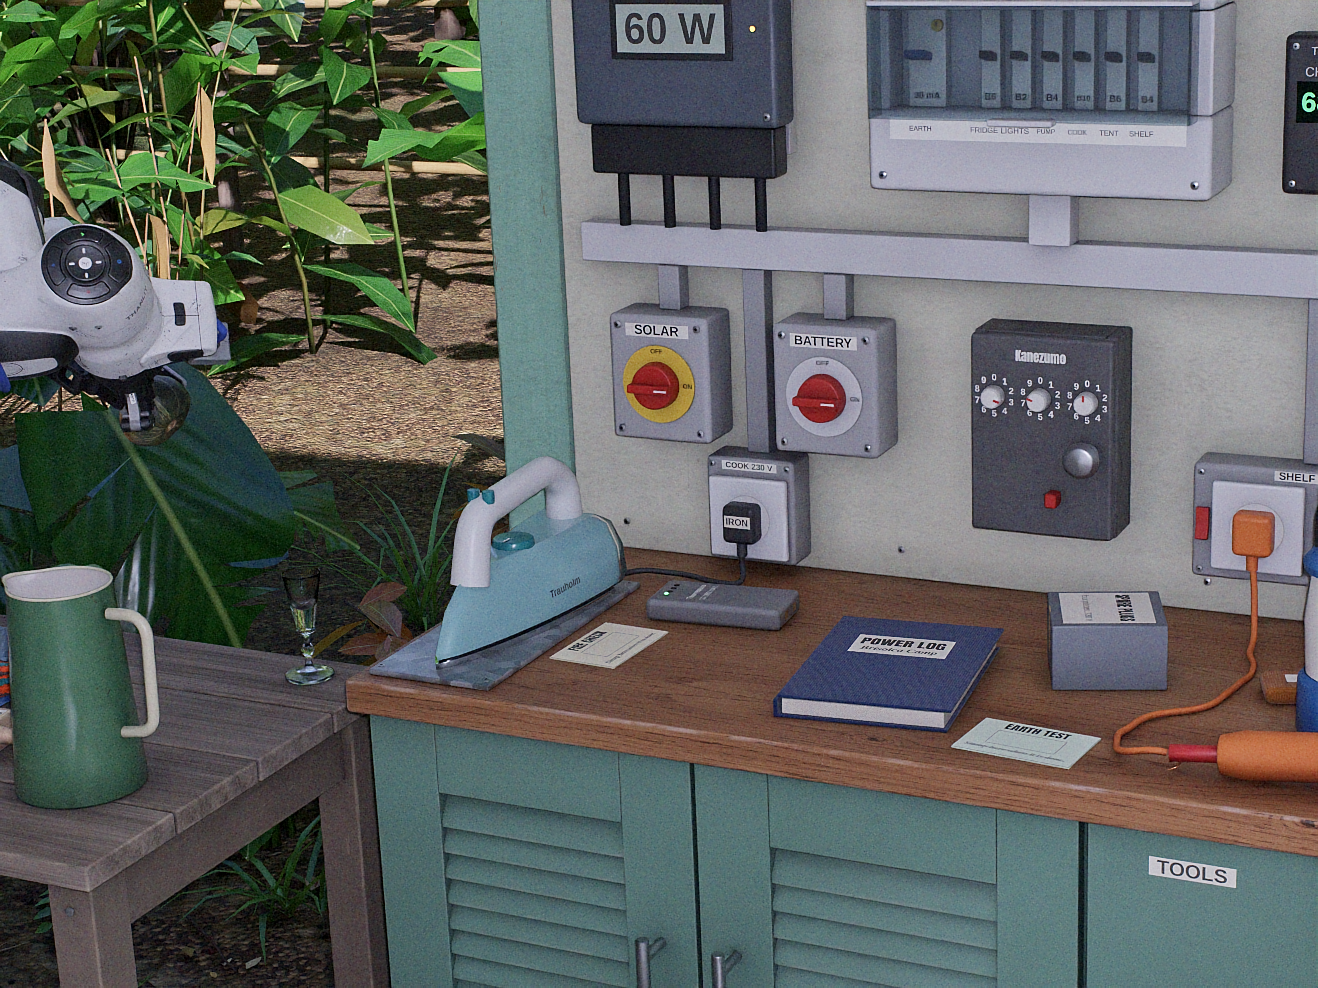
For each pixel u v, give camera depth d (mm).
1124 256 2231
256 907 4181
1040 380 2258
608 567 2406
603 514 2585
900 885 2058
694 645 2283
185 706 2463
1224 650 2212
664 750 2098
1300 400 2220
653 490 2549
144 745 2366
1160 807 1907
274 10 7360
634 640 2299
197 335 2101
